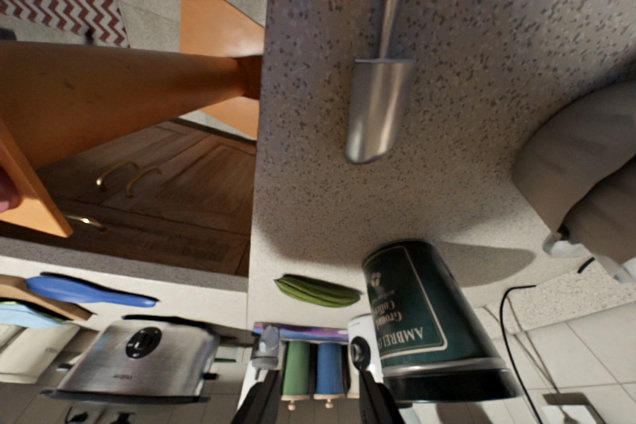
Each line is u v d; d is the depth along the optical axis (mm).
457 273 306
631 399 228
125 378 354
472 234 228
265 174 161
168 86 378
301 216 200
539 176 128
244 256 455
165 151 659
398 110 116
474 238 234
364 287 340
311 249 246
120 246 373
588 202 102
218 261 431
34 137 193
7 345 513
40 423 441
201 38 700
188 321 503
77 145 245
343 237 228
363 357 393
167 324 450
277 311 437
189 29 680
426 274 191
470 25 94
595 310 275
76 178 458
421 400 128
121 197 457
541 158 126
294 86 114
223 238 474
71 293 330
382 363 175
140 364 378
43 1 600
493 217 206
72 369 359
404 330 163
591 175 95
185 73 431
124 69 295
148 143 662
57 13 627
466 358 133
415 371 141
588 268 293
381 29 86
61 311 388
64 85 216
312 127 133
